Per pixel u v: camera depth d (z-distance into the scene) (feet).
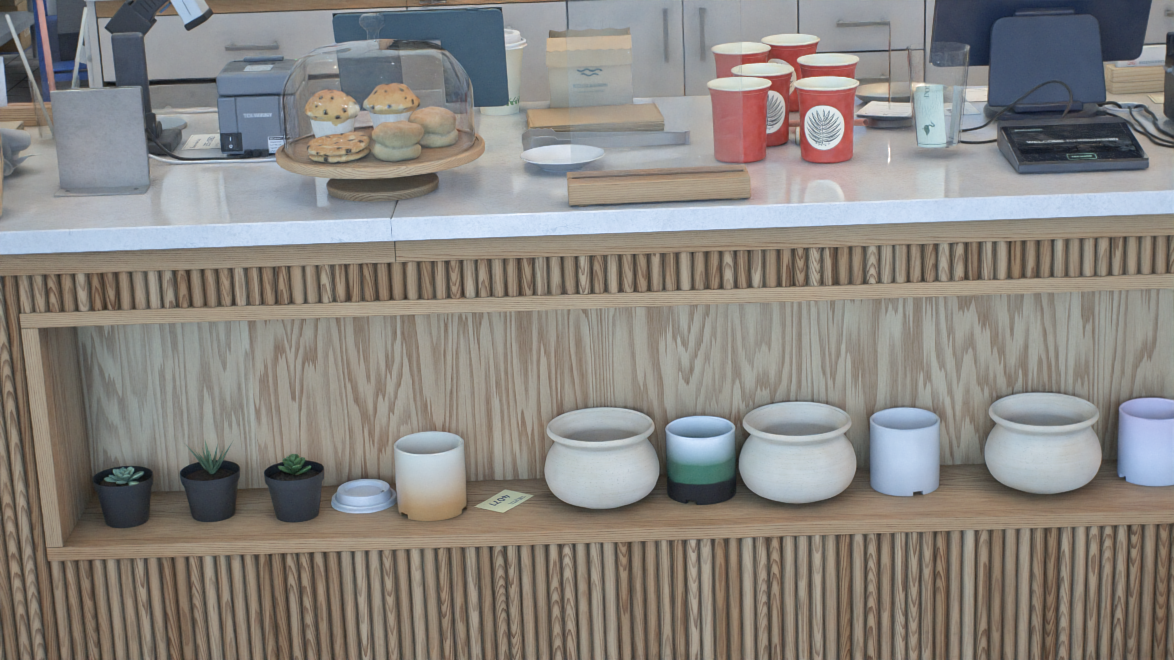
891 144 10.645
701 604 10.281
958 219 9.633
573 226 9.642
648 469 10.318
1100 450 10.365
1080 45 10.961
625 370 10.632
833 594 10.251
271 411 10.693
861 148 10.587
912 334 10.580
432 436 10.515
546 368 10.630
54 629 10.311
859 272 9.805
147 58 16.843
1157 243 9.773
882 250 9.783
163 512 10.542
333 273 9.825
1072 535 10.182
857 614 10.279
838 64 10.733
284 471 10.362
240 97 10.830
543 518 10.297
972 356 10.612
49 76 11.387
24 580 10.262
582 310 10.546
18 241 9.662
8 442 10.051
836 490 10.277
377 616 10.281
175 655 10.338
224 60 16.847
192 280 9.820
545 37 16.796
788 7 16.730
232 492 10.407
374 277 9.826
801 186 9.910
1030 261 9.790
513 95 11.626
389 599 10.257
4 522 10.157
